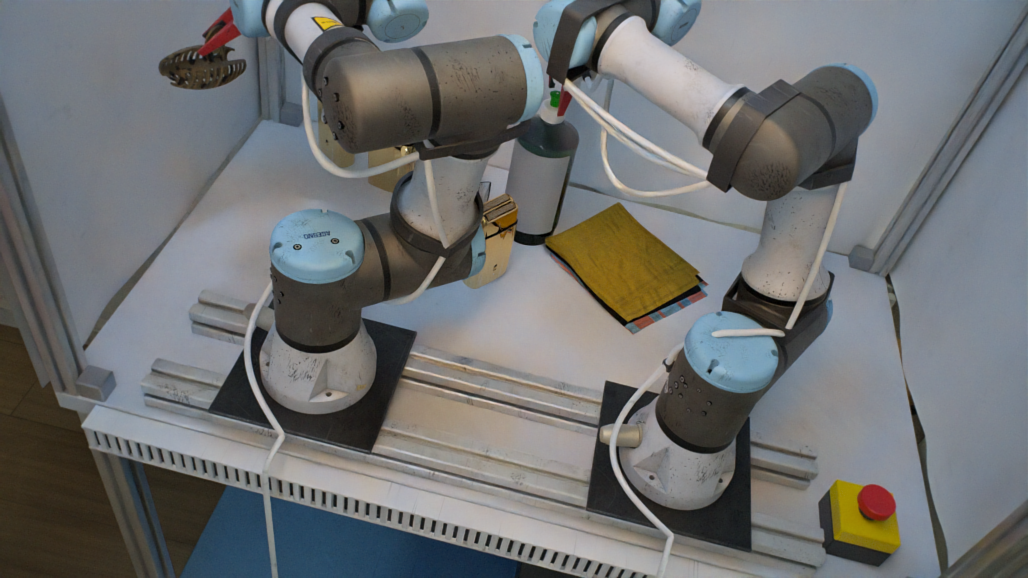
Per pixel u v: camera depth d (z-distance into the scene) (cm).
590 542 90.4
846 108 72.0
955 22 105.7
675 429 84.5
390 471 92.1
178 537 173.3
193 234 112.4
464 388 98.1
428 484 91.8
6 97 73.3
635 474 89.7
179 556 170.6
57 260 87.5
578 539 90.5
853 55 111.9
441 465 89.8
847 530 90.3
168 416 92.2
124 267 103.2
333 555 152.5
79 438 185.3
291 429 88.4
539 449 97.5
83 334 96.4
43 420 186.9
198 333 100.4
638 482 89.8
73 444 184.0
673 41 84.0
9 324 202.7
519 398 97.5
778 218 80.7
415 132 65.2
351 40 66.6
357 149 64.0
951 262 112.5
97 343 97.4
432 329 107.7
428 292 112.2
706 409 80.4
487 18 117.7
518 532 89.8
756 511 96.5
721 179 71.6
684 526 88.1
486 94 66.5
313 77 67.1
